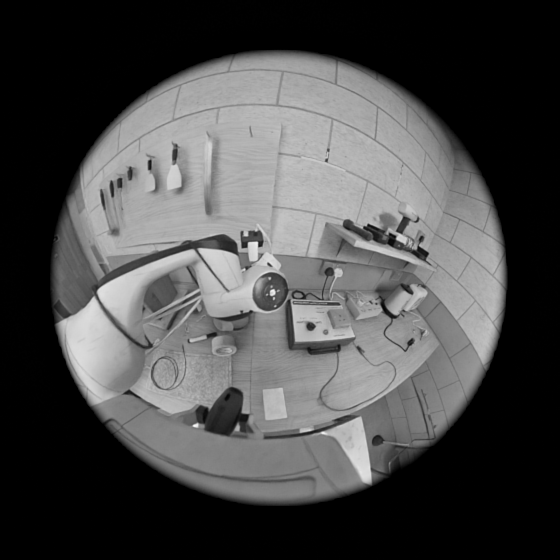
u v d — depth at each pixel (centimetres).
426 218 40.1
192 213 38.7
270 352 41.2
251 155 28.2
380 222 46.8
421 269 63.9
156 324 36.5
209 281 18.6
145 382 17.5
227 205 39.2
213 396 24.1
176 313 46.0
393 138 16.8
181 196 33.1
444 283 40.1
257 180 34.5
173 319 43.2
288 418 22.0
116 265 46.6
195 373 28.6
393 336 46.6
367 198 39.8
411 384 44.0
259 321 52.2
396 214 42.7
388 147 21.1
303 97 12.5
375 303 59.8
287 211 45.0
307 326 43.5
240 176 32.9
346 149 26.9
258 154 28.2
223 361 35.0
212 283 18.7
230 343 34.8
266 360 38.5
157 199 30.5
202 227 43.2
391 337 46.2
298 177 36.2
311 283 70.9
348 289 77.1
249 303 18.8
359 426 18.8
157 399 15.3
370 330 51.0
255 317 53.7
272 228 49.3
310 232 51.2
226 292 19.6
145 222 34.9
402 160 22.9
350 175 34.2
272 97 12.9
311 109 16.5
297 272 65.1
